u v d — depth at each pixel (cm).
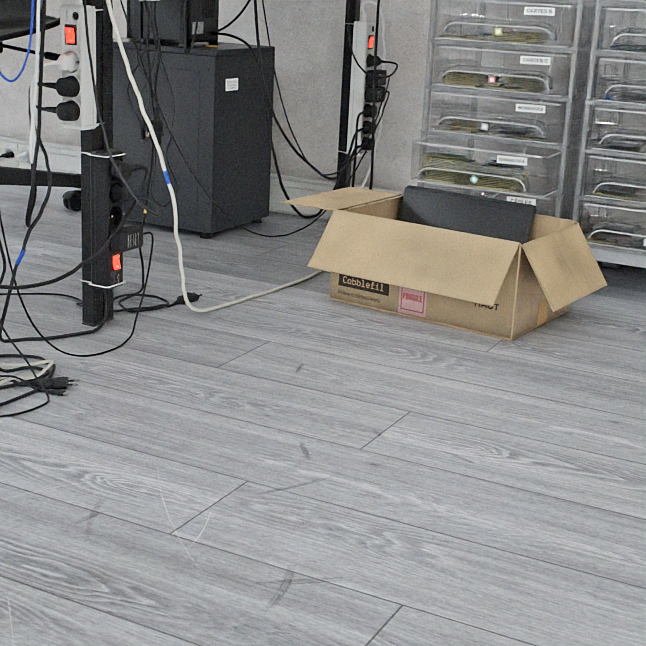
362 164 334.6
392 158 329.9
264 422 184.8
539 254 231.7
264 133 321.1
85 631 124.7
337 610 131.3
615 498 163.9
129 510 152.7
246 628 126.8
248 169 316.8
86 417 183.1
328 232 248.3
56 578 135.0
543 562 144.7
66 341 219.1
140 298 249.8
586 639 128.1
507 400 200.2
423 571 140.9
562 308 253.4
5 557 139.2
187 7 298.9
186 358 213.1
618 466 174.9
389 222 242.9
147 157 309.1
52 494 156.2
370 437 181.0
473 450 178.1
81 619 126.9
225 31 345.1
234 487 161.1
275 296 256.7
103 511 152.1
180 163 304.7
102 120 220.2
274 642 124.4
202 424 182.7
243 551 143.5
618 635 129.2
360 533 149.7
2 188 360.8
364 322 240.9
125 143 311.4
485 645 125.9
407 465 171.4
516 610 133.3
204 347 219.8
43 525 147.5
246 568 139.5
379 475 167.4
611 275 291.1
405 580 138.6
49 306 240.7
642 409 199.2
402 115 325.4
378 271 238.0
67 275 206.8
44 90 381.4
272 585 135.9
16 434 175.2
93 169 218.2
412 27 318.0
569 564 144.5
